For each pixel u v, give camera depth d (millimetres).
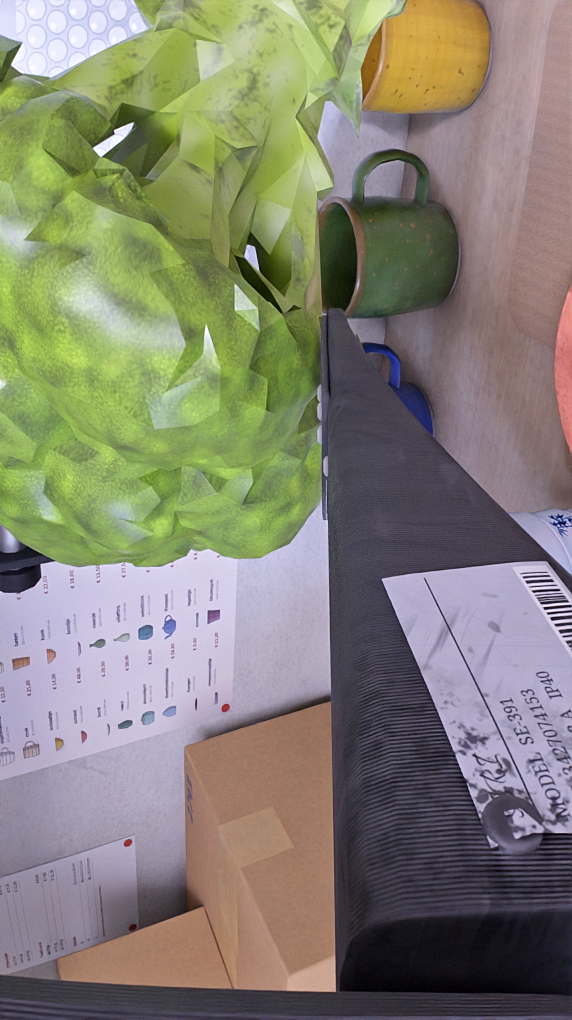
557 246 527
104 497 168
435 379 678
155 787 868
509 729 64
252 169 199
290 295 203
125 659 774
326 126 639
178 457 154
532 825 56
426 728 65
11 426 155
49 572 698
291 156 207
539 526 461
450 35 531
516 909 52
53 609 715
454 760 62
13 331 143
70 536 186
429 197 651
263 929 650
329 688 924
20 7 335
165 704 821
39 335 140
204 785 771
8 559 510
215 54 192
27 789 791
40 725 763
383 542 88
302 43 198
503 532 89
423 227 602
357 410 118
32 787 793
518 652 71
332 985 640
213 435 150
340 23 190
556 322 538
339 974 57
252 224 209
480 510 93
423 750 63
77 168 141
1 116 152
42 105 137
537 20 511
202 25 188
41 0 339
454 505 94
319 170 210
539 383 565
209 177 181
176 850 926
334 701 77
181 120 191
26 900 853
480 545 87
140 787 858
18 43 161
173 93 191
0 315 144
